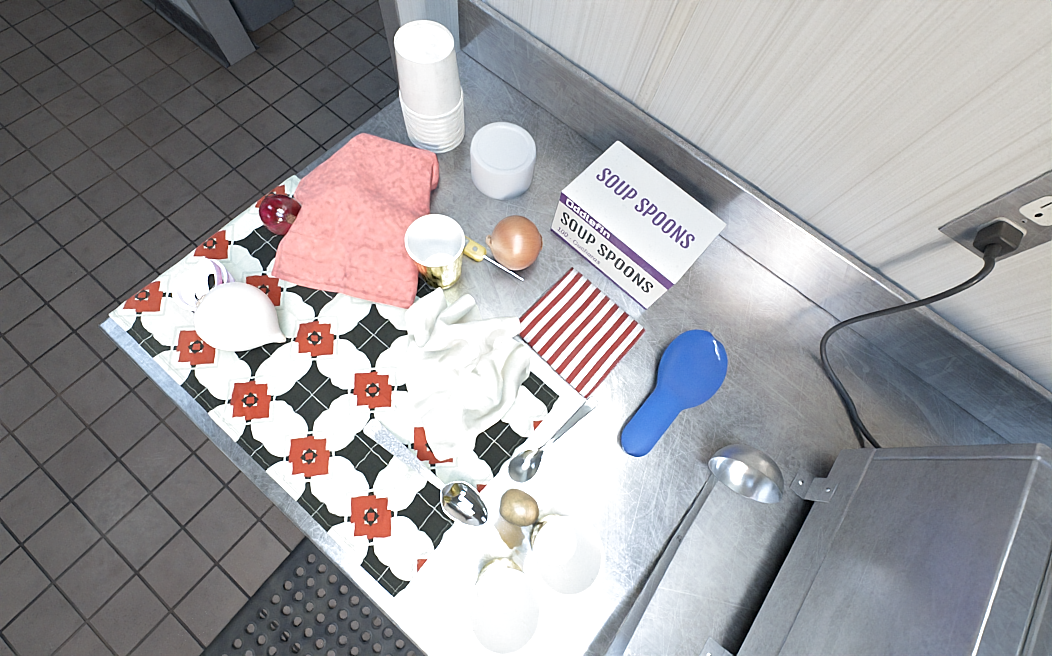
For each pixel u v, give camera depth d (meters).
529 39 0.650
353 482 0.519
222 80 1.794
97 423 1.329
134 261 1.507
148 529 1.250
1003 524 0.346
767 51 0.479
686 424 0.580
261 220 0.576
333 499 0.511
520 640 0.416
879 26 0.403
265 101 1.783
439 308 0.577
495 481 0.535
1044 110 0.373
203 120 1.722
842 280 0.597
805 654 0.411
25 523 1.228
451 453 0.515
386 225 0.583
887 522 0.435
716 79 0.538
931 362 0.600
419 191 0.625
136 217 1.561
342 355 0.568
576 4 0.588
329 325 0.575
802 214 0.597
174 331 0.559
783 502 0.558
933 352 0.586
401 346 0.578
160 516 1.263
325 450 0.528
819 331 0.644
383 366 0.567
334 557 0.493
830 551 0.469
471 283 0.619
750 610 0.513
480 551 0.508
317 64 1.867
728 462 0.561
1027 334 0.519
